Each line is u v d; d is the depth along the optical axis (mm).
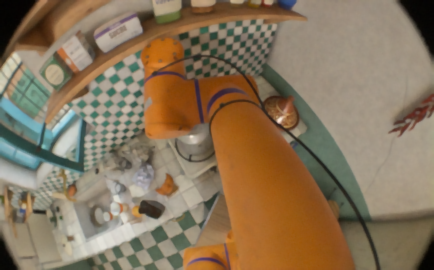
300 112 908
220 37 559
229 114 164
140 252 1281
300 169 95
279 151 107
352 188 684
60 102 205
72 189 674
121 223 668
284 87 918
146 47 230
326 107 675
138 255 1263
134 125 763
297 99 869
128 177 769
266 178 92
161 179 773
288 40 628
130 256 1244
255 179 96
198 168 727
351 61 372
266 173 95
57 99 208
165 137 298
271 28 617
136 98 612
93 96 430
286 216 70
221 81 249
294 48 634
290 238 61
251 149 115
